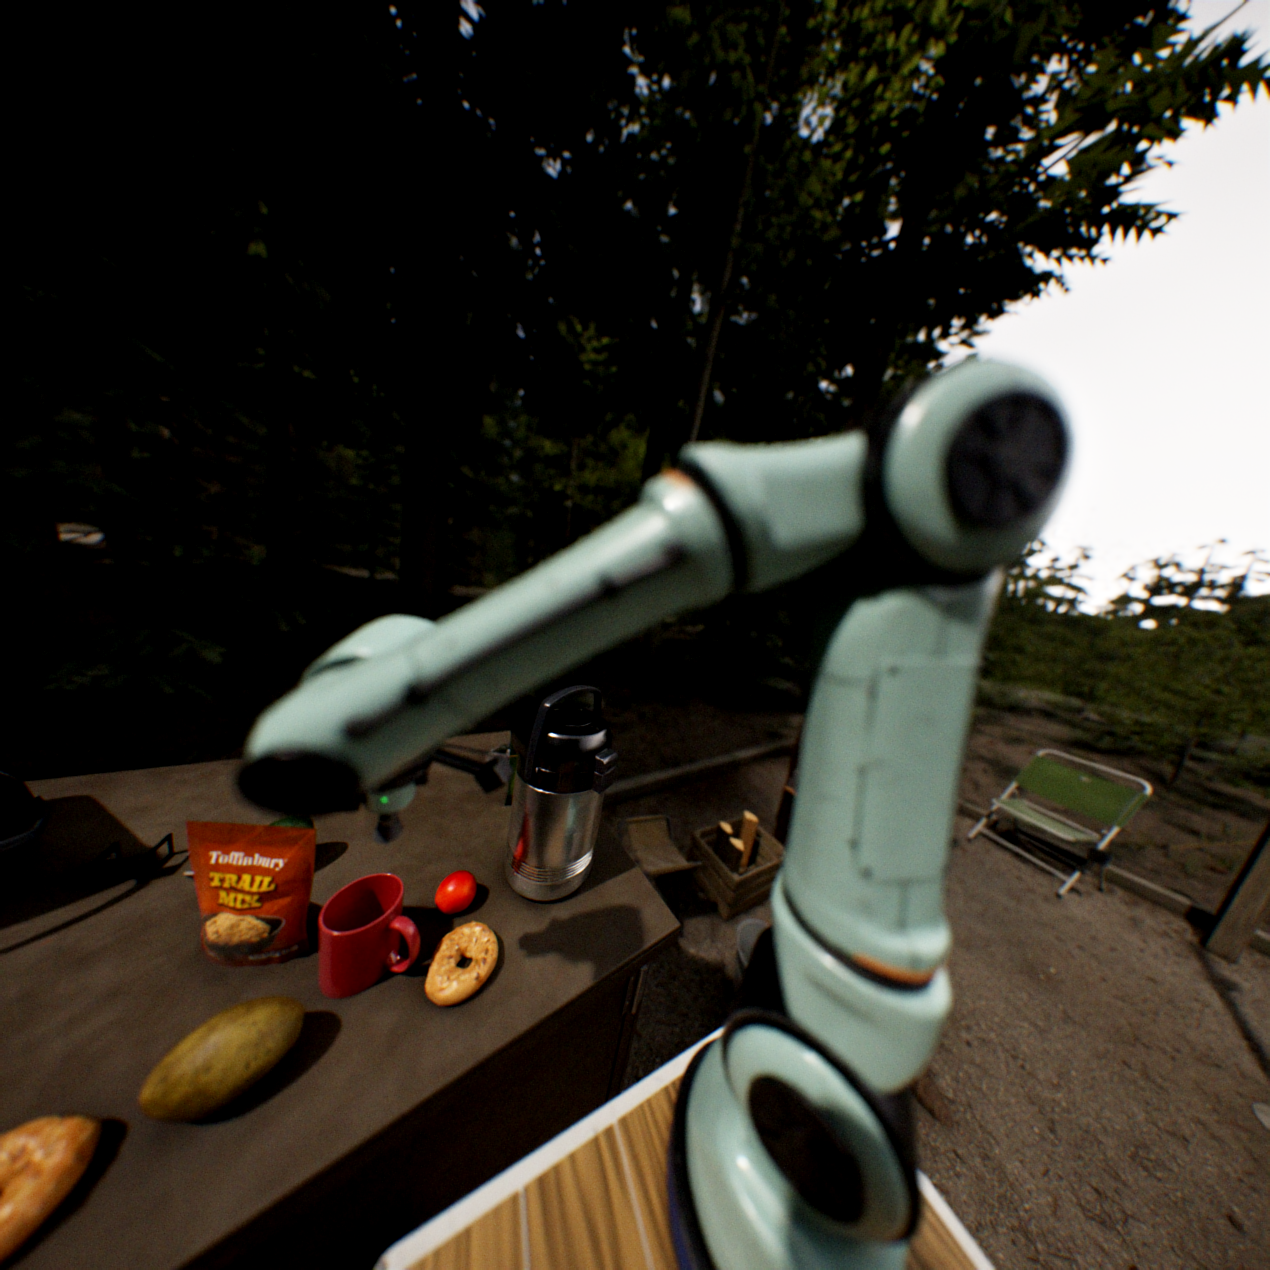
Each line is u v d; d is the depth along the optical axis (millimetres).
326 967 365
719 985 1261
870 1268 193
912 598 159
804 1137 194
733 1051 230
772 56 4156
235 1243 243
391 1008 372
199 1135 274
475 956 422
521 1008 392
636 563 148
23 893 418
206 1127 278
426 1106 318
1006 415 132
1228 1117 1133
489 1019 378
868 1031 188
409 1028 359
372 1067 327
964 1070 1134
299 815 161
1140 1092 1160
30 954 364
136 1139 267
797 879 219
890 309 5628
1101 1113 1083
